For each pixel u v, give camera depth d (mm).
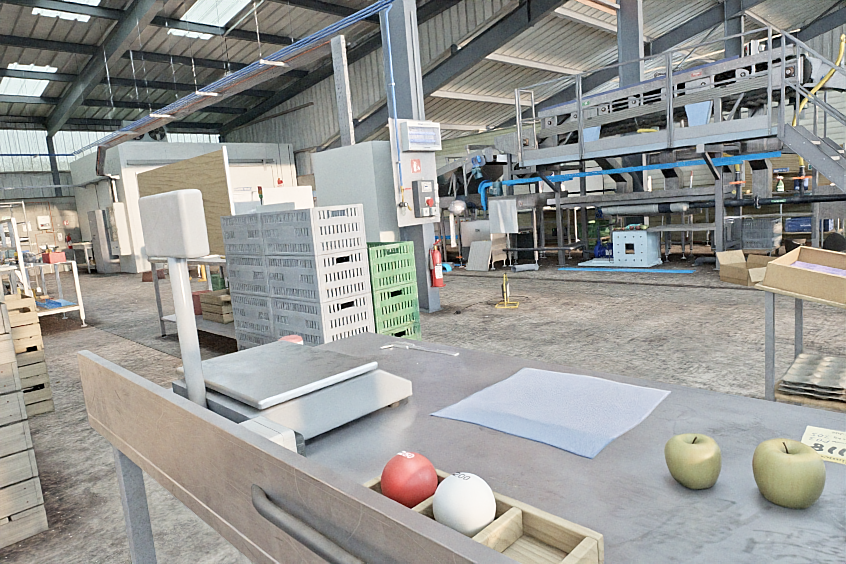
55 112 16696
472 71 14687
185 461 754
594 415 903
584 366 3938
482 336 5025
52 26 11960
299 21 13557
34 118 17465
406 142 5845
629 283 7054
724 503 632
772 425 815
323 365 959
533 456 784
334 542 501
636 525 606
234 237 4011
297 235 3411
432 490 632
